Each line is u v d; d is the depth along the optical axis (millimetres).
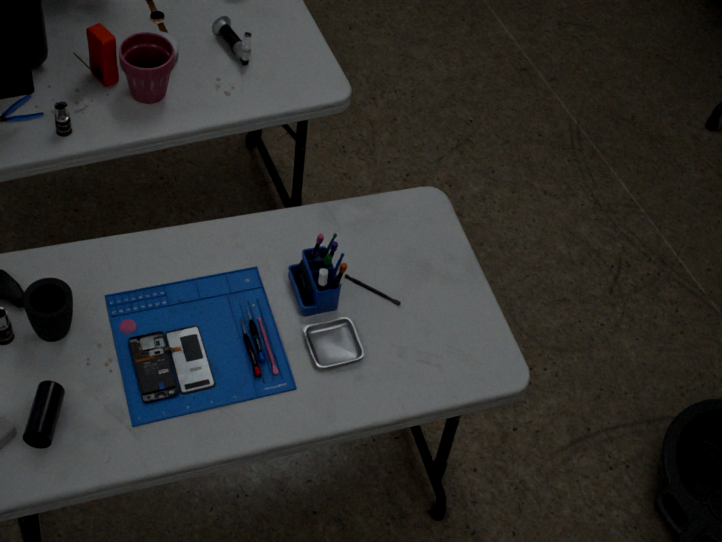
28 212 3226
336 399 2170
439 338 2305
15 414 2056
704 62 4152
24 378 2111
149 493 2676
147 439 2057
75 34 2811
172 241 2389
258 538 2634
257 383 2169
